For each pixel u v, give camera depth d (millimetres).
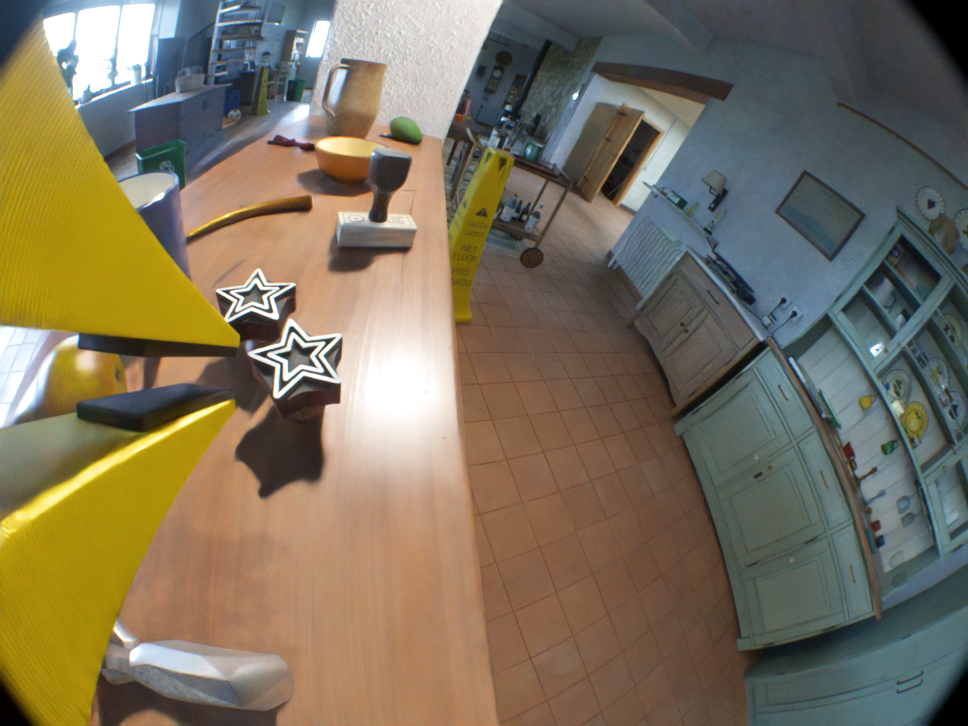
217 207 255
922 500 390
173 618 74
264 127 3074
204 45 2035
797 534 968
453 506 172
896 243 598
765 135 1454
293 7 3484
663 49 2269
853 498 715
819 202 1163
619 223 5115
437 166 533
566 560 1147
